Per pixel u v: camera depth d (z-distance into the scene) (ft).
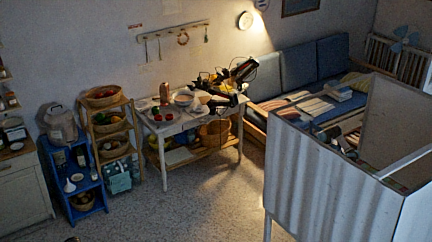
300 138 7.701
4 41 11.412
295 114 15.643
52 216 13.552
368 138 10.630
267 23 16.370
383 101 9.899
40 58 12.142
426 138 9.245
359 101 17.133
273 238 12.704
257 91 16.661
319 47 17.889
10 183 12.039
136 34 13.481
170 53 14.511
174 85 15.198
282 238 12.701
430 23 17.726
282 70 17.142
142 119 13.580
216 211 13.705
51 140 12.562
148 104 14.231
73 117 12.576
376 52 20.185
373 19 19.953
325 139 9.577
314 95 8.845
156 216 13.542
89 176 13.207
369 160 10.827
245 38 16.084
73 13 12.103
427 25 17.862
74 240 7.421
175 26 14.154
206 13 14.612
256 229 13.021
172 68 14.828
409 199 6.248
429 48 18.102
